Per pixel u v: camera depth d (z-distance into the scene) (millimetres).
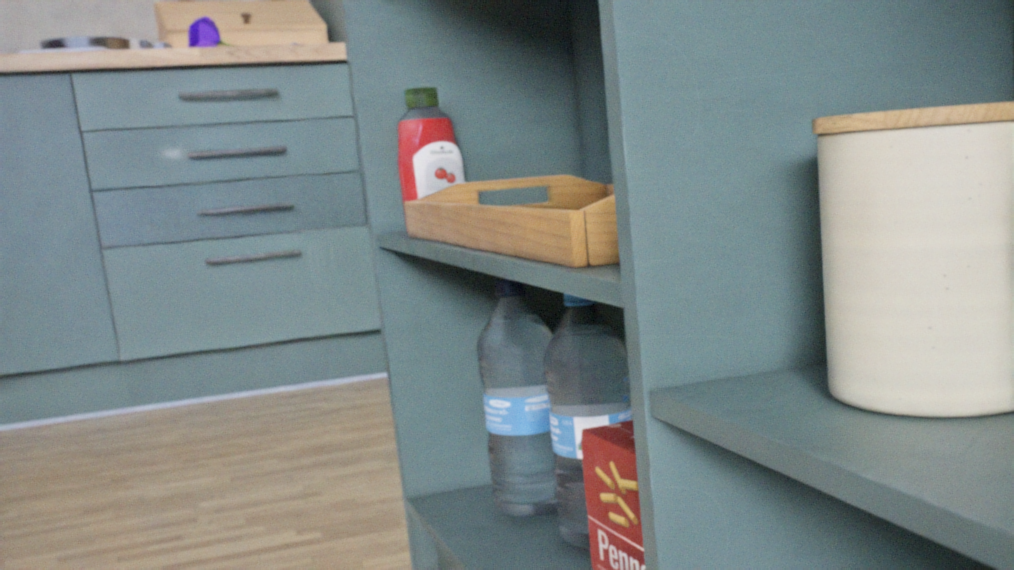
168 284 2207
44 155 2090
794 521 626
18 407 2202
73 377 2230
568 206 1133
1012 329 470
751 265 590
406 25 1162
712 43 561
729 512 609
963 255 461
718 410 523
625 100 549
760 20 569
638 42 547
